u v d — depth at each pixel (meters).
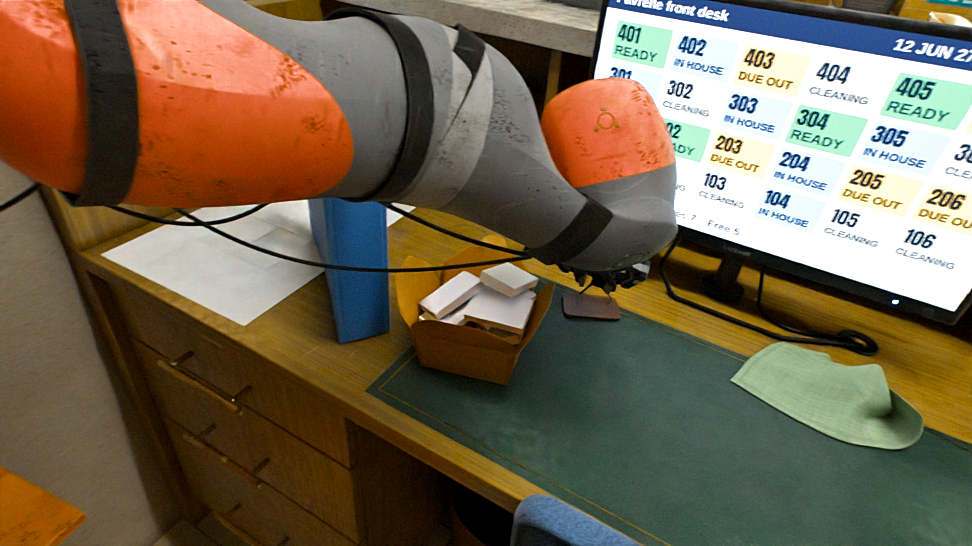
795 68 0.662
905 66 0.611
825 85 0.655
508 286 0.659
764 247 0.781
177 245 0.883
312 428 0.780
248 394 0.834
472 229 0.997
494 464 0.604
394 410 0.652
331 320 0.770
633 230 0.466
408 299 0.681
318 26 0.322
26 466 0.937
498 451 0.617
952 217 0.656
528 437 0.636
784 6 0.640
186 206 0.307
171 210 0.955
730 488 0.604
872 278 0.730
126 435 1.087
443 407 0.662
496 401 0.676
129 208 0.891
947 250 0.674
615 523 0.559
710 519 0.572
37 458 0.949
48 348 0.899
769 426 0.679
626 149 0.471
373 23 0.352
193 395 0.948
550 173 0.420
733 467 0.626
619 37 0.744
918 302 0.718
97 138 0.241
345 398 0.661
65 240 0.853
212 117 0.266
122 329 0.955
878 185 0.677
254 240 0.911
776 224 0.758
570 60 0.932
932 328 0.868
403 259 0.904
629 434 0.651
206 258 0.861
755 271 0.959
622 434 0.651
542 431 0.645
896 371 0.780
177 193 0.287
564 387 0.703
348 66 0.316
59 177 0.263
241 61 0.272
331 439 0.767
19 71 0.230
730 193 0.769
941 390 0.756
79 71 0.234
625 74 0.763
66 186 0.271
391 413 0.648
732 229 0.791
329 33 0.320
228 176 0.291
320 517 0.924
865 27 0.612
